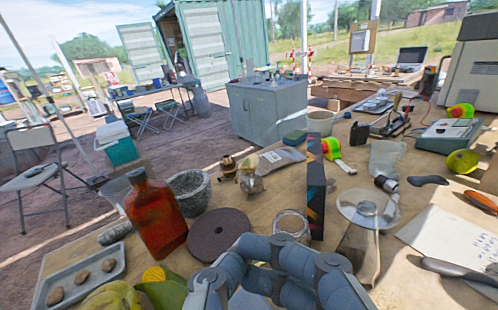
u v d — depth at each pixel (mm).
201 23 5434
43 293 395
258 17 6472
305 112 2229
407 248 389
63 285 417
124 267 416
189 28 5308
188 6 5115
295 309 106
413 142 716
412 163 614
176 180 570
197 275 107
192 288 97
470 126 625
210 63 5926
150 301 347
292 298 109
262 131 2283
